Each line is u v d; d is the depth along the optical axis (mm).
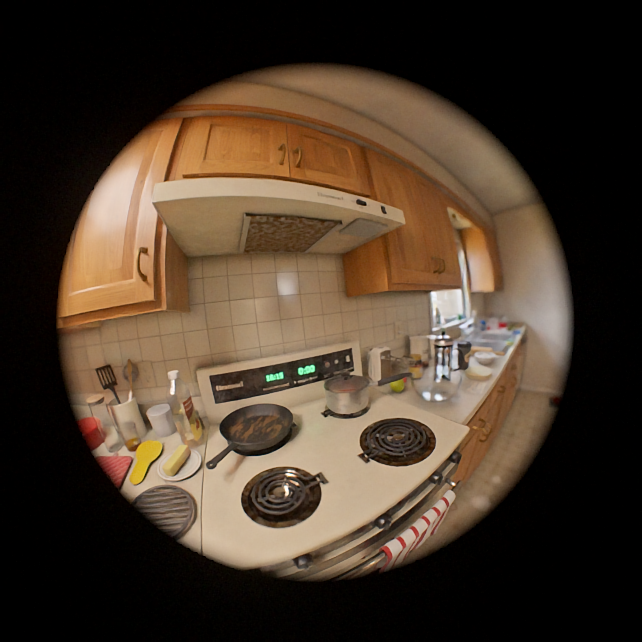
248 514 255
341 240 745
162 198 271
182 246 535
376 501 275
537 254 1189
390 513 290
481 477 750
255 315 791
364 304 1036
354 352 919
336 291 958
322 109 546
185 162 366
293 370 784
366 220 549
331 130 574
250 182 352
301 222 521
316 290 910
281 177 509
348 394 633
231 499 292
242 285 764
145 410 561
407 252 745
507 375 841
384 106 570
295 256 861
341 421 625
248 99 404
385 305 1108
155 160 319
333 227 576
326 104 555
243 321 769
